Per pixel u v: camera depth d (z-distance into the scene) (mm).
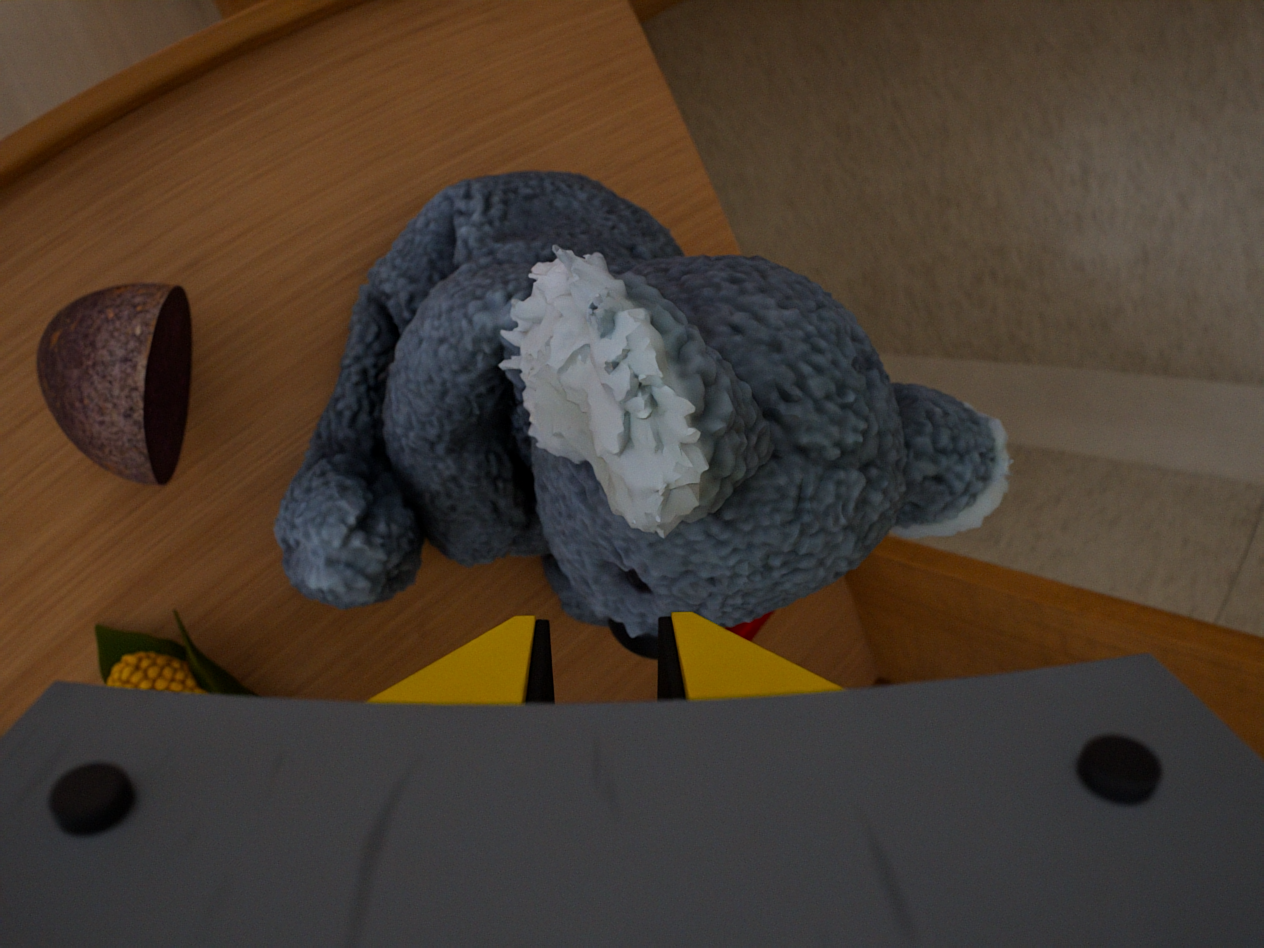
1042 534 711
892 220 881
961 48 664
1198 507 630
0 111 688
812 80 831
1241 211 541
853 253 965
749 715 54
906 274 918
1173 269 631
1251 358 611
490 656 98
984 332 876
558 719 54
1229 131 508
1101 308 726
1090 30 551
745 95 924
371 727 52
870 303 998
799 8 773
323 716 53
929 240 856
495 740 51
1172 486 670
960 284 861
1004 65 641
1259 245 544
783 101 885
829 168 903
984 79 668
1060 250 725
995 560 715
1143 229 633
